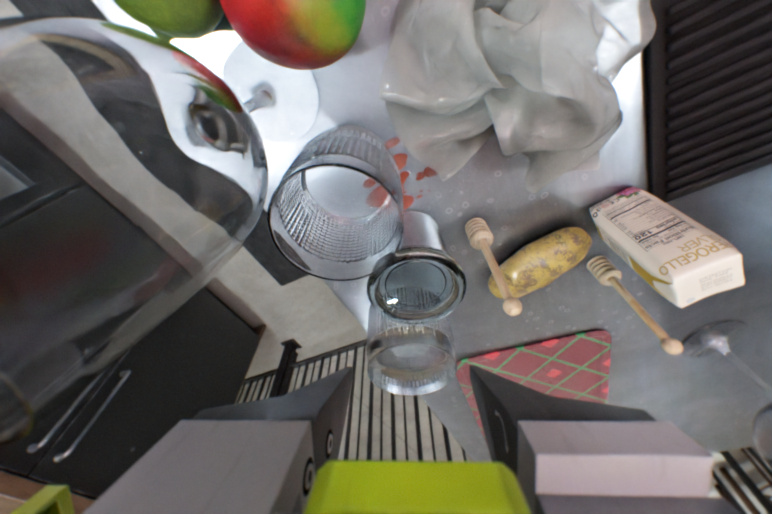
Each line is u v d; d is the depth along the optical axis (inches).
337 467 2.09
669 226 8.62
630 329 14.98
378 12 7.82
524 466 2.99
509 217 11.33
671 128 9.27
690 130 9.12
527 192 10.73
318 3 5.49
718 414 19.85
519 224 11.50
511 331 15.10
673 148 9.44
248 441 3.01
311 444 3.28
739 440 22.04
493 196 10.83
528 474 2.90
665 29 7.85
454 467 2.05
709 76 8.31
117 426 36.55
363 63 8.48
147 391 40.76
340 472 2.05
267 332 68.22
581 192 10.73
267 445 2.95
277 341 70.06
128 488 2.55
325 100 9.03
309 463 3.17
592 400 18.66
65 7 34.77
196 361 48.45
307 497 3.09
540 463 2.71
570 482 2.71
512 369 16.78
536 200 10.91
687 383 17.75
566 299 13.80
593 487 2.71
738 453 104.75
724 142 9.32
